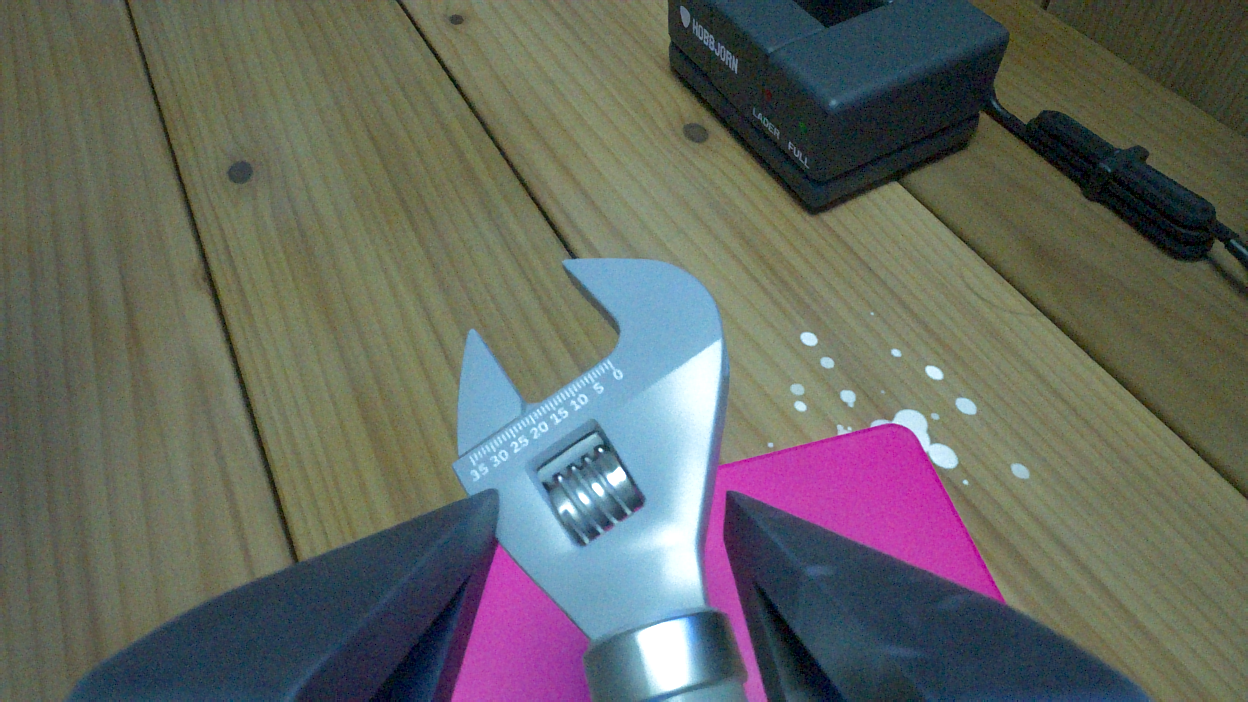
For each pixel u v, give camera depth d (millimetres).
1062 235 371
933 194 392
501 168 425
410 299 378
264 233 410
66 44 523
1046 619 275
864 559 104
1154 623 272
